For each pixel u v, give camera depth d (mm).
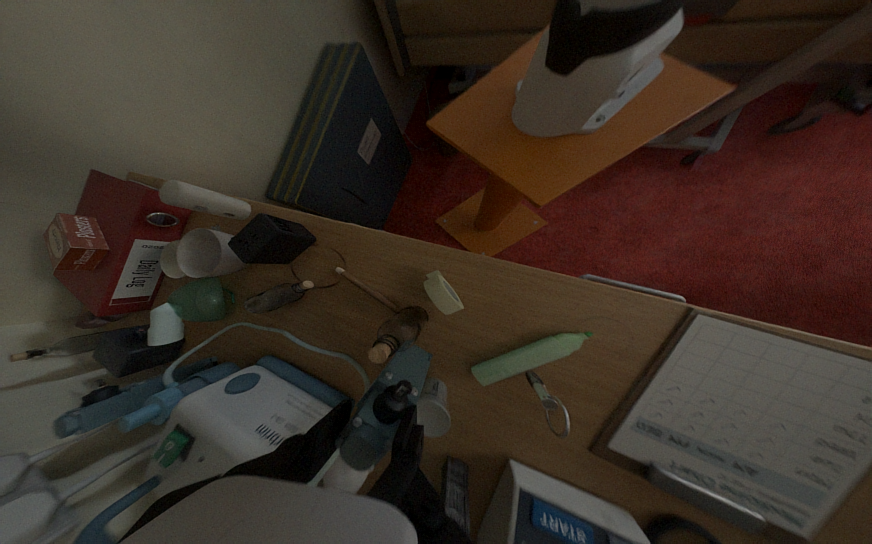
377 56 785
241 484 69
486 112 315
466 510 158
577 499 159
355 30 661
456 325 204
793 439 138
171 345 293
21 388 255
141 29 334
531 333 186
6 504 149
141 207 271
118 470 206
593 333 174
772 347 142
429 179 1113
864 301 686
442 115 334
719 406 148
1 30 252
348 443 105
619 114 269
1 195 293
